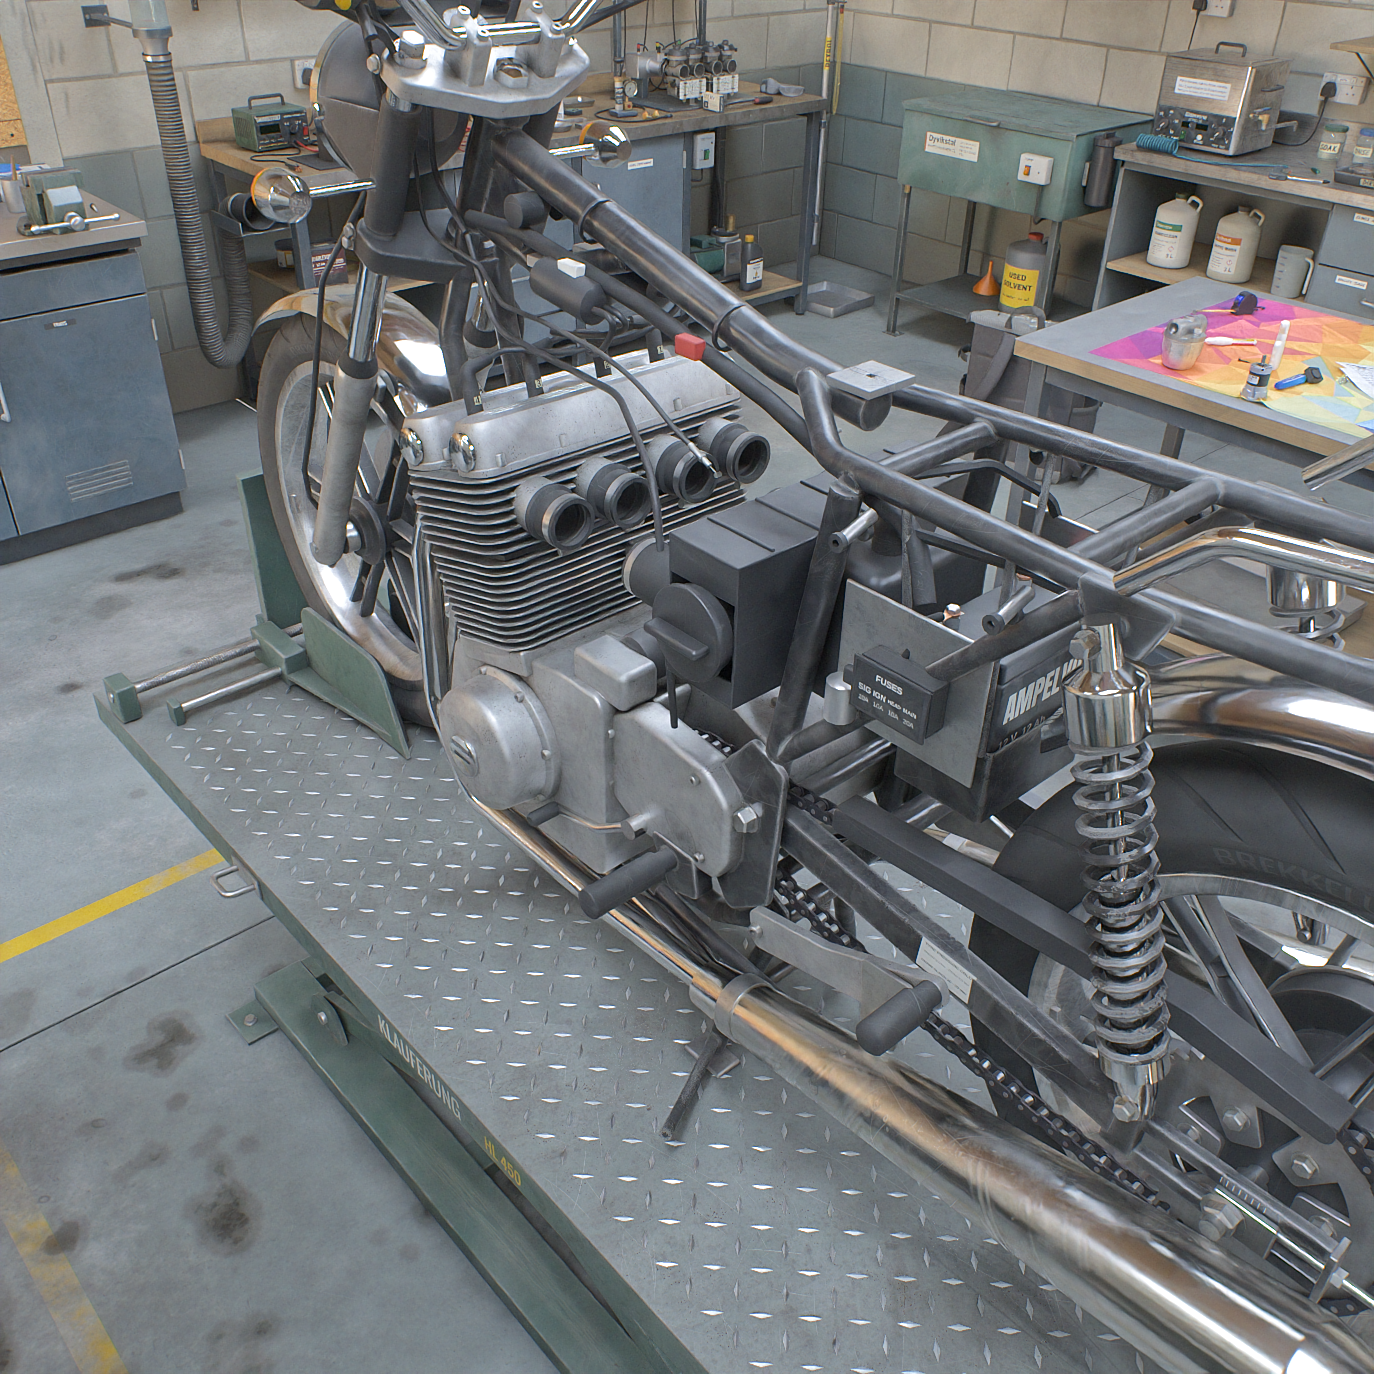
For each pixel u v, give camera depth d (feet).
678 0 17.744
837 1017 5.199
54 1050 7.528
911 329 18.646
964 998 3.709
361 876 5.831
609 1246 4.345
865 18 19.423
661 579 3.917
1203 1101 3.349
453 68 4.303
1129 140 16.028
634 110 16.051
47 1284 6.335
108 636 11.303
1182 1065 3.327
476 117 4.488
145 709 6.883
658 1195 4.510
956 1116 3.587
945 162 16.685
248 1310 6.245
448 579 4.748
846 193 20.884
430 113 4.603
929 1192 4.541
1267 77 14.356
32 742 10.001
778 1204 4.490
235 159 13.787
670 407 4.745
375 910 5.655
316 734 6.727
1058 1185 3.314
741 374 3.884
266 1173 6.876
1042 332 9.874
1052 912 3.516
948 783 3.685
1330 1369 2.778
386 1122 6.998
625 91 15.935
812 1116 4.798
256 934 8.338
